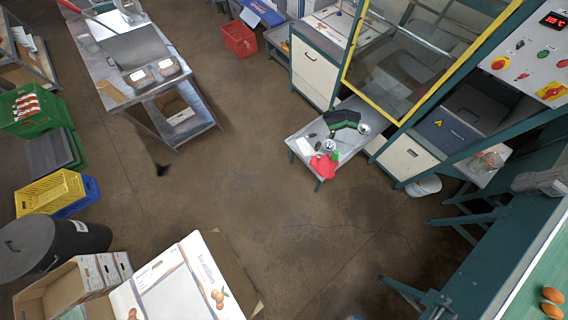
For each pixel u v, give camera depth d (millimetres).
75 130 2292
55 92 2560
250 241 1772
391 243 1783
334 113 1725
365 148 2003
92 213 1862
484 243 1088
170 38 3128
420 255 1741
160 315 1052
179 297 1090
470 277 970
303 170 2104
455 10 1397
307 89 2240
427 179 1803
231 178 2048
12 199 1911
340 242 1780
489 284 866
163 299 1085
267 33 2616
